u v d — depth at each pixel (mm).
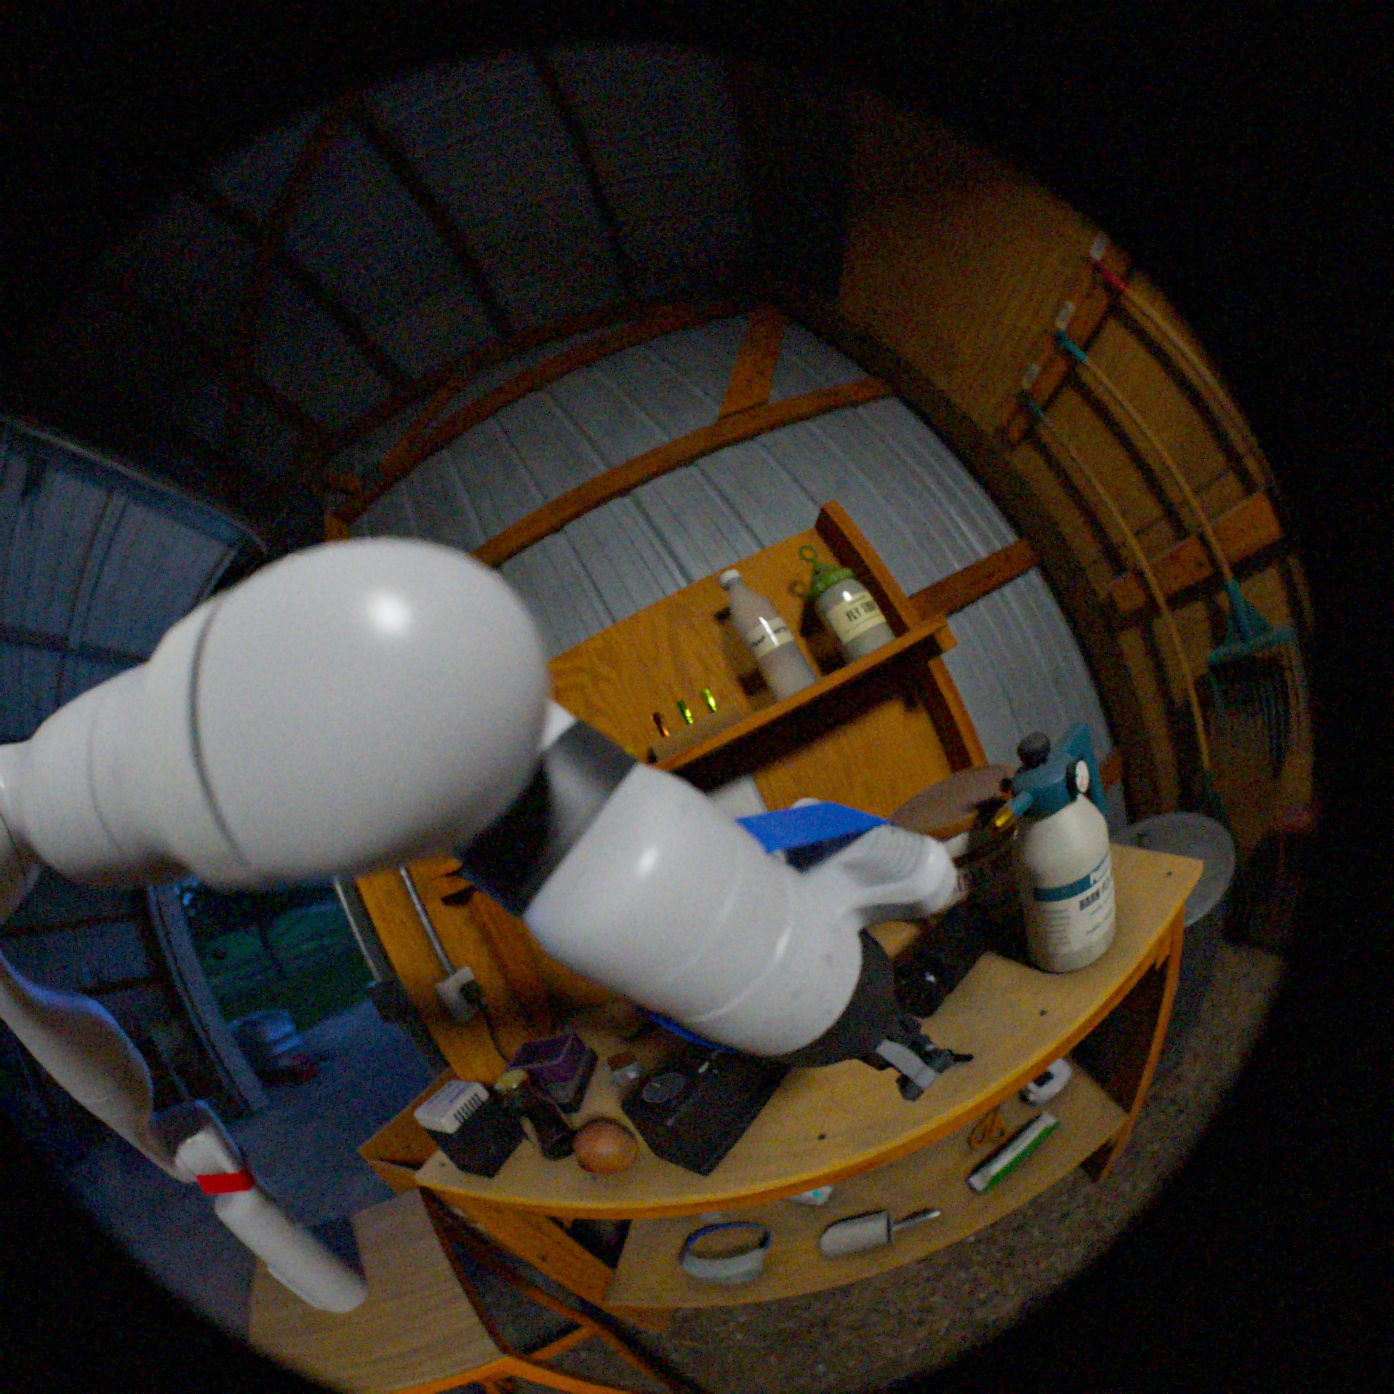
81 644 679
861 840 133
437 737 58
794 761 730
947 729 610
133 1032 1248
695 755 569
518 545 1089
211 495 1468
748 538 981
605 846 98
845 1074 299
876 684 695
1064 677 693
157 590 884
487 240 692
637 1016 678
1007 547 720
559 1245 309
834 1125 235
